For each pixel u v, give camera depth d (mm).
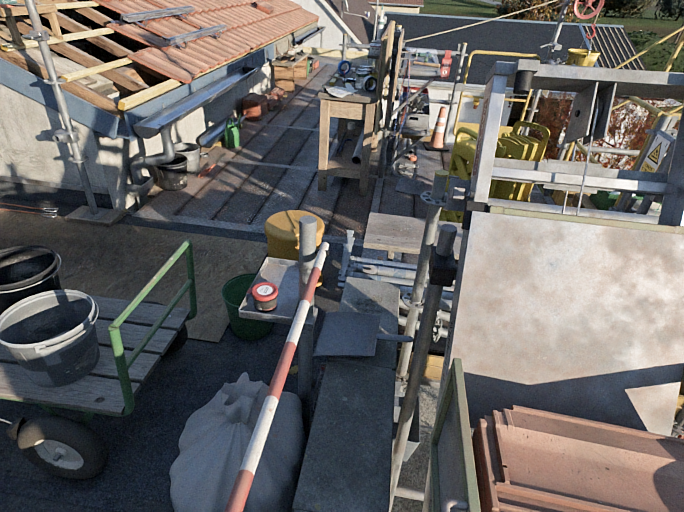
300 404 1471
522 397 1131
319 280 2682
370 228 2456
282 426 1332
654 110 2578
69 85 2895
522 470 867
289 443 1309
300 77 7623
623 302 1085
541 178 1179
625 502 835
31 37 2492
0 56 2864
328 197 3782
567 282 1095
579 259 1087
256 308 1345
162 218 3311
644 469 894
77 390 1551
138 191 3450
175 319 1876
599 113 1114
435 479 1072
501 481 842
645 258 1070
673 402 1093
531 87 1175
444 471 1022
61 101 2768
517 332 1119
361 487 1174
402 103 3812
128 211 3437
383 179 4193
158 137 3833
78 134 2926
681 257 1062
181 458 1239
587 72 1076
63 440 1485
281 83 6791
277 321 1308
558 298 1100
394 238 2378
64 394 1535
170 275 2707
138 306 1934
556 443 914
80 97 2928
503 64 1095
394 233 2424
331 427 1319
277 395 795
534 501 822
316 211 3550
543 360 1118
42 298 1611
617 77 1070
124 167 3406
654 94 1134
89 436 1514
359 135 4487
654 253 1067
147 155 3699
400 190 3969
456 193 1165
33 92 2900
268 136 5037
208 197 3650
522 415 958
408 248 2304
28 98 2954
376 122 3497
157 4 4652
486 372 1136
